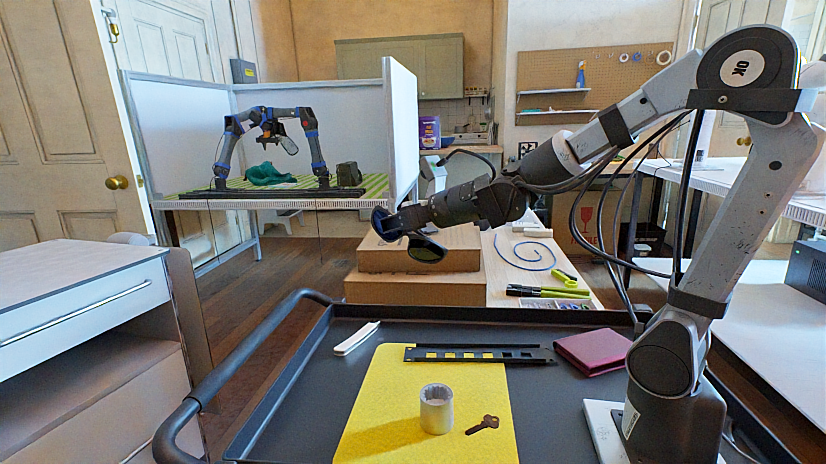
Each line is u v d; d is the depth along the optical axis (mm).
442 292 864
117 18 2638
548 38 3302
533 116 3467
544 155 454
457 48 4843
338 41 4964
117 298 908
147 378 1016
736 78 313
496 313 770
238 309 2621
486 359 647
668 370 398
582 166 443
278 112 2200
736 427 507
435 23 5081
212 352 2138
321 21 5235
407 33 5153
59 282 836
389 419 534
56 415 842
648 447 442
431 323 784
